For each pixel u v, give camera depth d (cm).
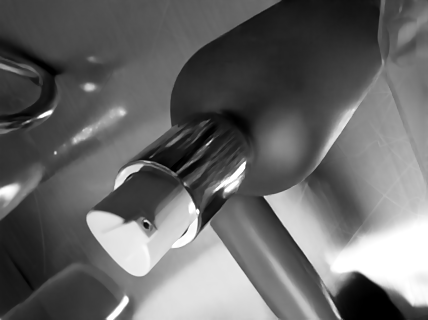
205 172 11.2
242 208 22.1
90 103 28.0
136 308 34.8
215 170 11.5
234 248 23.0
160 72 25.4
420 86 21.2
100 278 34.8
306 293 23.3
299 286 23.2
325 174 24.7
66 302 37.8
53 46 27.2
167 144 11.4
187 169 10.9
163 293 33.0
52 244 35.1
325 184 24.9
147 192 10.4
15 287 37.5
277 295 23.4
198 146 11.5
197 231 11.1
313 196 25.5
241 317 31.3
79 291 36.5
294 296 23.2
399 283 26.0
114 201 10.0
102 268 34.2
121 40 25.4
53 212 33.5
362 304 27.5
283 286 23.1
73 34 26.3
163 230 10.2
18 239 36.5
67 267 35.7
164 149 11.2
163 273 32.1
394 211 24.2
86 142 29.4
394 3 20.0
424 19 19.9
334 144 23.8
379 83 21.7
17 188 33.8
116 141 28.5
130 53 25.6
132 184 10.5
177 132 11.9
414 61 20.8
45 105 25.6
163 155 11.0
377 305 27.1
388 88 21.7
